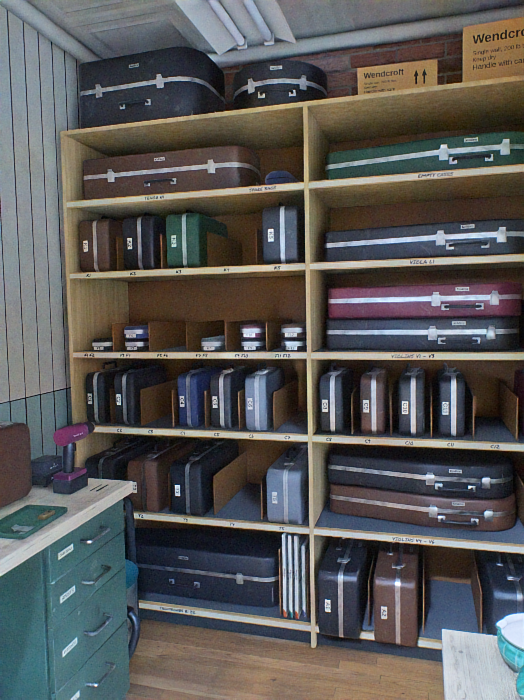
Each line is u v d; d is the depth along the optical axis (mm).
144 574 2756
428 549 2833
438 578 2829
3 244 2343
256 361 3012
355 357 2325
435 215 2717
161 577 2731
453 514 2368
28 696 1672
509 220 2166
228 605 2633
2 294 2337
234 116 2419
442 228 2228
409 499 2427
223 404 2541
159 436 3198
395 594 2263
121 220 3107
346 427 2489
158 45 2862
